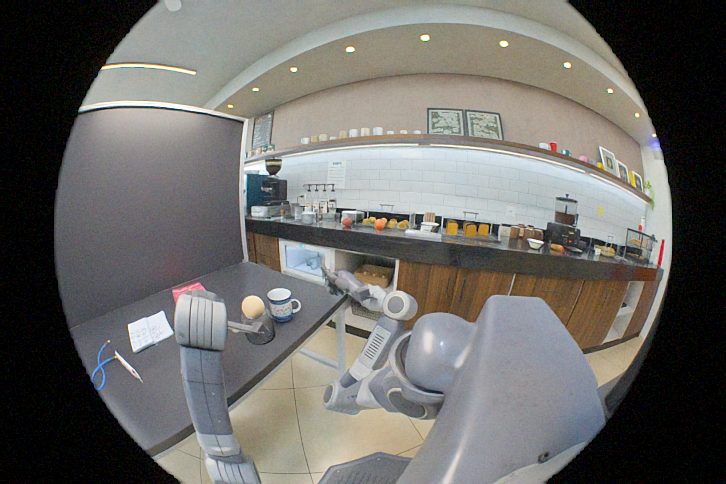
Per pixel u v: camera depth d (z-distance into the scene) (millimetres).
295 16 753
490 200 1380
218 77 1328
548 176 1091
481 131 1218
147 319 330
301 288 825
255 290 755
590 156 779
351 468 300
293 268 1594
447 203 1541
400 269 1166
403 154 1612
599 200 808
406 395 161
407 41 921
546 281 784
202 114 623
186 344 126
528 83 921
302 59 1164
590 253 713
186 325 128
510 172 1256
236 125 851
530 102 992
